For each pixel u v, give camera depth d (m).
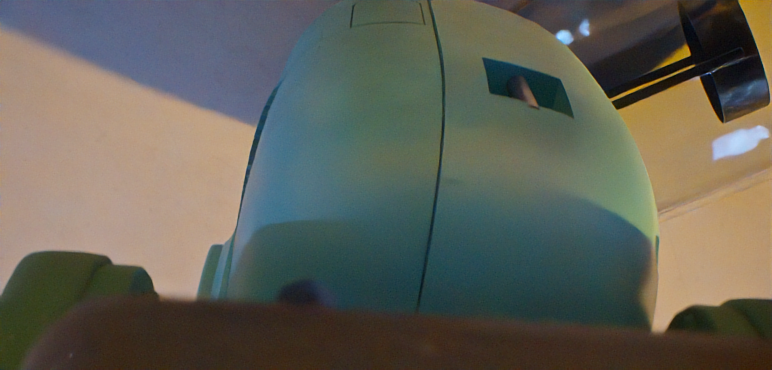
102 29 0.461
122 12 0.459
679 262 0.449
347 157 0.109
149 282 0.114
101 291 0.102
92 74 0.466
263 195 0.116
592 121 0.118
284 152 0.116
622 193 0.111
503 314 0.105
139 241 0.478
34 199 0.481
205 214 0.472
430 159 0.108
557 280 0.105
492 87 0.128
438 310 0.105
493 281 0.104
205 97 0.461
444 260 0.104
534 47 0.139
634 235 0.110
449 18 0.144
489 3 0.438
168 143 0.467
